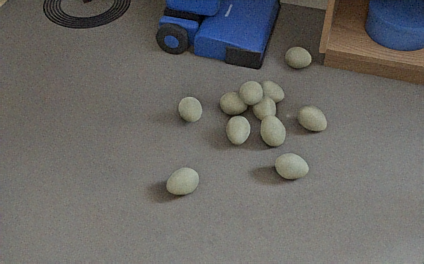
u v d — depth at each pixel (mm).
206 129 1392
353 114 1419
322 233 1176
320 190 1254
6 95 1492
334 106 1441
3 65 1580
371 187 1258
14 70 1564
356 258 1134
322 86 1495
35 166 1318
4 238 1182
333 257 1136
